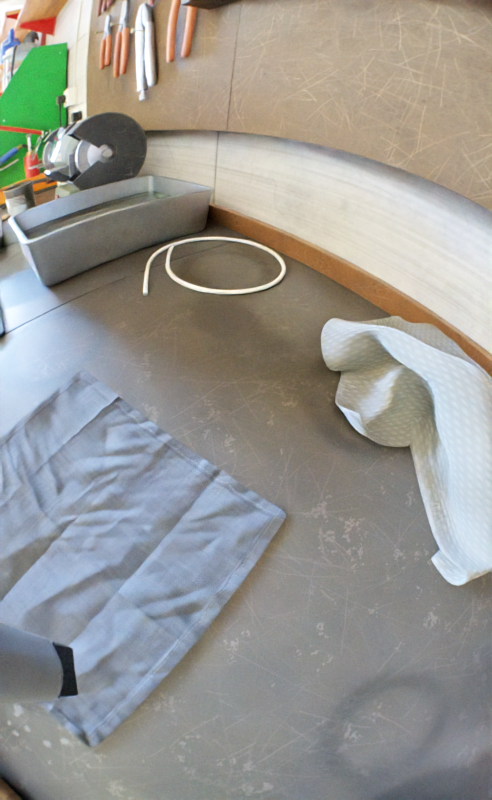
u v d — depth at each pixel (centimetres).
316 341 27.7
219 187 44.0
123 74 36.8
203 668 10.6
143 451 18.5
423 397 21.4
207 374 23.7
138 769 5.4
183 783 5.2
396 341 19.0
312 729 8.3
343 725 8.4
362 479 18.9
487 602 12.7
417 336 27.7
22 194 51.0
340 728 8.2
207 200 39.0
